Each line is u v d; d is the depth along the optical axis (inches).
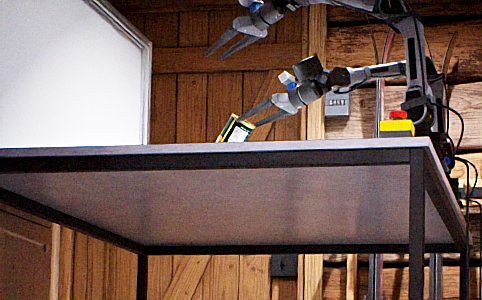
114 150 106.47
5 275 135.88
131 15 202.34
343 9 188.94
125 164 106.55
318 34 188.59
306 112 188.47
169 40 200.66
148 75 171.43
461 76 184.91
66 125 145.18
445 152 141.70
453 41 179.71
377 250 161.70
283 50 195.79
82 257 193.92
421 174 100.74
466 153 184.43
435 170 110.64
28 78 134.65
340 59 188.46
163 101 199.95
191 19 200.22
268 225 146.92
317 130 187.32
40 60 137.83
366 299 175.39
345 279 185.26
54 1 141.81
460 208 144.06
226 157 104.58
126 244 161.06
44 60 138.92
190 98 199.09
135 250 164.66
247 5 128.61
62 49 144.06
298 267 186.59
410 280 100.18
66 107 145.19
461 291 158.80
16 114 131.59
